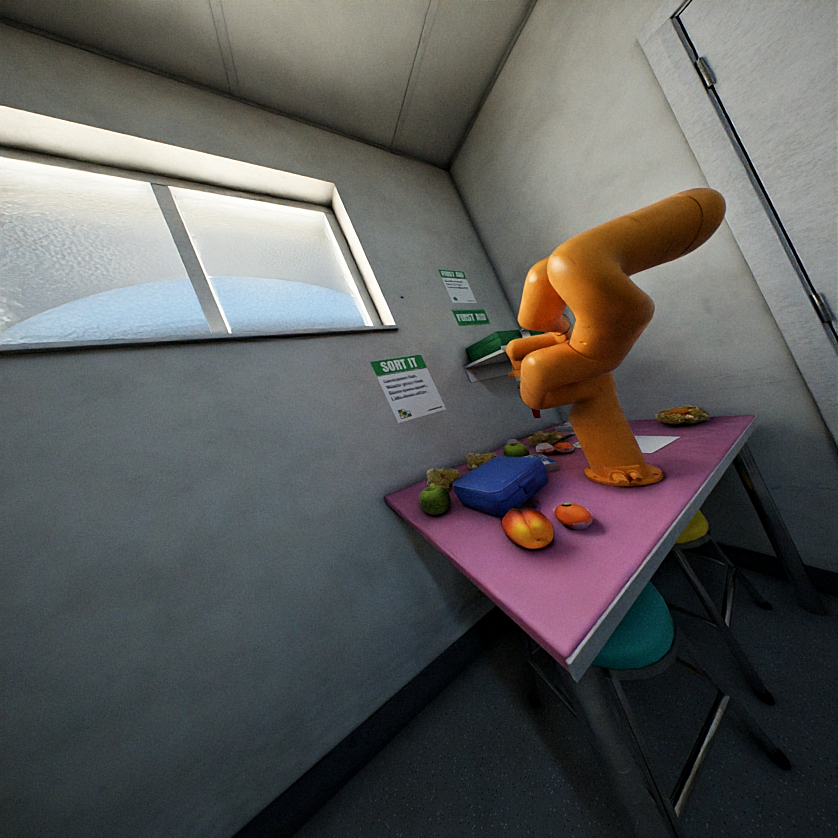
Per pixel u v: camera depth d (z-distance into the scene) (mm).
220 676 484
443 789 485
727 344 650
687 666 485
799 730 450
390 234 936
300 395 665
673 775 436
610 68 652
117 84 635
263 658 517
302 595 570
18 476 430
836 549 619
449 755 530
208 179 762
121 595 451
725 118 539
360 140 970
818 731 444
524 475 473
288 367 667
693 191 235
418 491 669
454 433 862
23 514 423
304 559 587
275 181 816
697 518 605
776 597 674
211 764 454
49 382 470
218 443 563
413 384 831
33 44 576
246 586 530
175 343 567
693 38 539
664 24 556
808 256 517
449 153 1120
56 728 392
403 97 880
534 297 400
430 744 554
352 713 562
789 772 411
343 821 477
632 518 340
